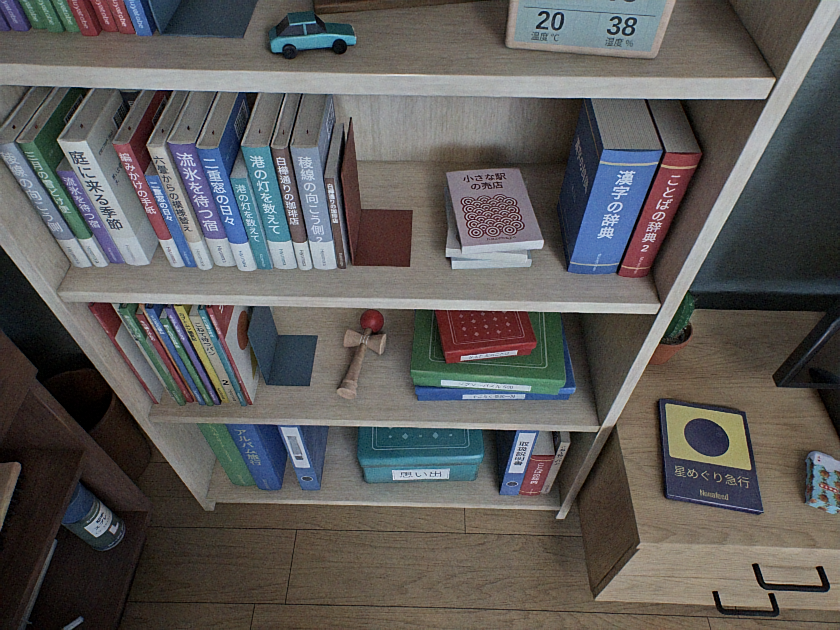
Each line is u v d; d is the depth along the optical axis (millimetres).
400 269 785
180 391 1002
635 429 976
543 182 896
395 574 1255
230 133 674
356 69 522
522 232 764
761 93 525
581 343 1108
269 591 1234
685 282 711
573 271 780
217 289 761
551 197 875
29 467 977
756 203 1002
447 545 1292
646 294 760
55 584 1130
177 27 560
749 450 941
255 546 1290
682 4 597
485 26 570
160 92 711
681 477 912
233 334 915
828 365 900
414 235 824
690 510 894
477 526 1318
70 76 527
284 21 522
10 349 784
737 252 1092
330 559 1273
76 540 1180
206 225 730
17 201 686
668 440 950
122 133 654
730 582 1017
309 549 1286
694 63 529
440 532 1309
